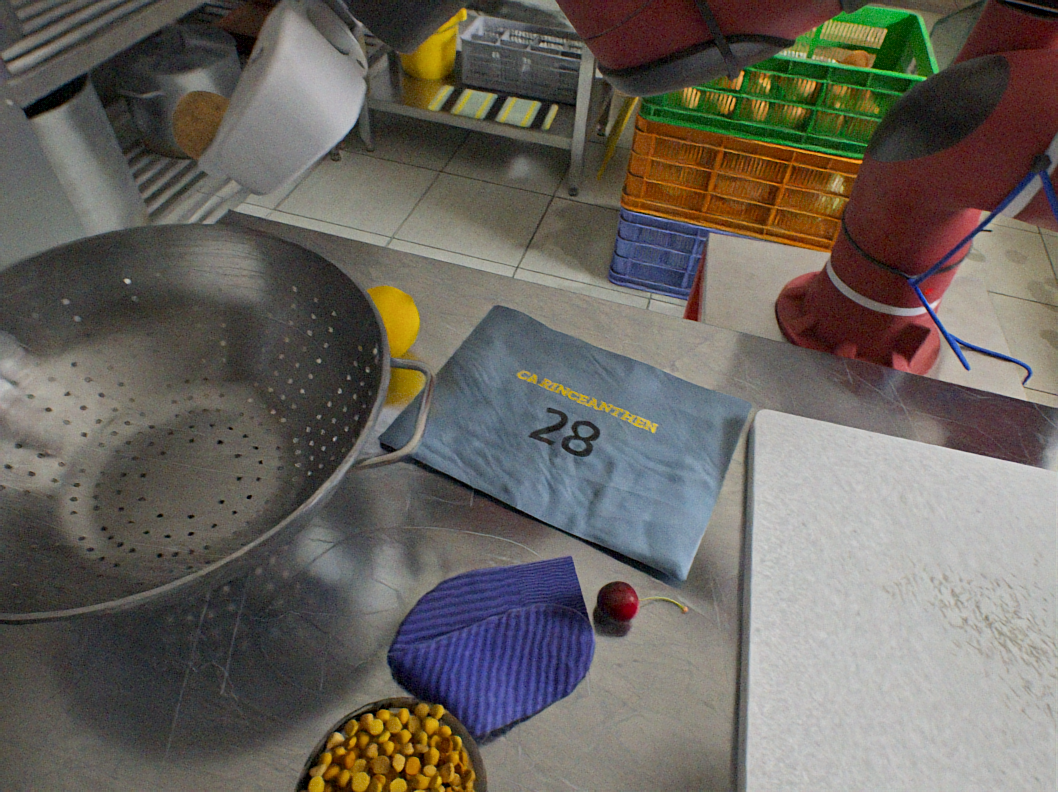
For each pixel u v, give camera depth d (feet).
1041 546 1.519
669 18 1.191
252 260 1.574
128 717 1.228
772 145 5.077
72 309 1.518
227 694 1.263
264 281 1.594
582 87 6.478
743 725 1.247
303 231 2.195
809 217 5.440
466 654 1.295
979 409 1.851
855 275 2.578
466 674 1.266
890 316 2.600
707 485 1.612
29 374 1.470
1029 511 1.580
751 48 1.215
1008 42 1.957
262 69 1.111
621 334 1.964
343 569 1.439
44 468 1.438
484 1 10.953
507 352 1.871
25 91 3.908
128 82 5.753
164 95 5.782
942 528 1.535
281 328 1.623
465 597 1.397
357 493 1.563
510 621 1.356
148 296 1.589
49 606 1.152
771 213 5.488
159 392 1.621
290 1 1.266
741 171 5.558
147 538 1.401
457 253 6.633
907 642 1.355
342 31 1.373
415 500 1.560
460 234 6.830
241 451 1.555
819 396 1.848
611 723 1.269
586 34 1.274
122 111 6.748
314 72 1.153
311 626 1.355
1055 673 1.331
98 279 1.528
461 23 10.304
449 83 7.558
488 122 7.036
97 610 0.955
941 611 1.403
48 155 4.532
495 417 1.720
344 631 1.352
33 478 1.411
